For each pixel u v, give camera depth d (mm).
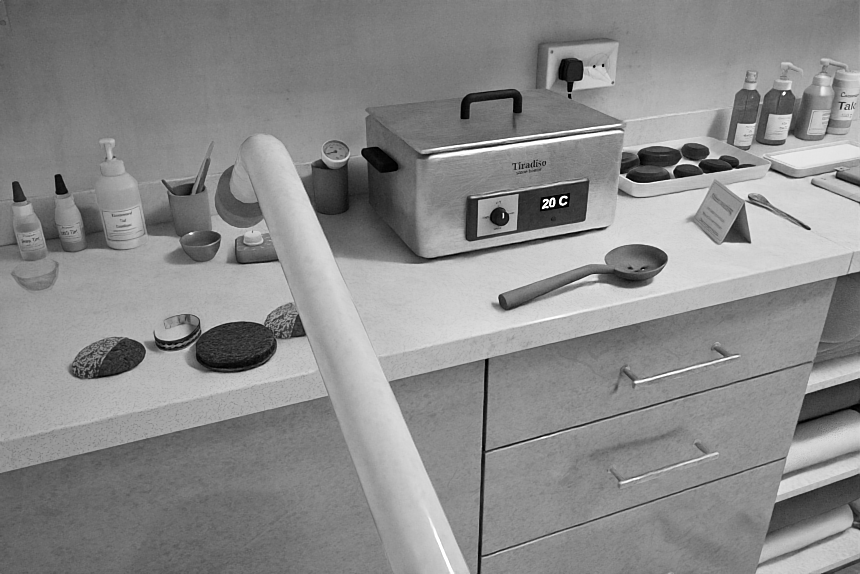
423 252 1109
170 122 1208
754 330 1162
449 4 1295
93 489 846
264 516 955
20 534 836
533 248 1164
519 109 1195
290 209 373
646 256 1098
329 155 1215
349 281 1071
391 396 306
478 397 1004
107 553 890
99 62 1133
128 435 822
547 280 1013
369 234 1214
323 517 993
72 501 843
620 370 1088
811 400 1488
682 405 1175
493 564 1170
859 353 1417
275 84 1244
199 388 847
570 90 1389
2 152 1137
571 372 1053
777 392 1253
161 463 864
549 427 1084
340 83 1284
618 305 1014
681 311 1065
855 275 1647
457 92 1371
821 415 1604
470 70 1362
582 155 1133
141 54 1150
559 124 1140
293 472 942
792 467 1464
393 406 301
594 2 1397
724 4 1505
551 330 988
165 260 1134
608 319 1018
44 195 1176
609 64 1417
